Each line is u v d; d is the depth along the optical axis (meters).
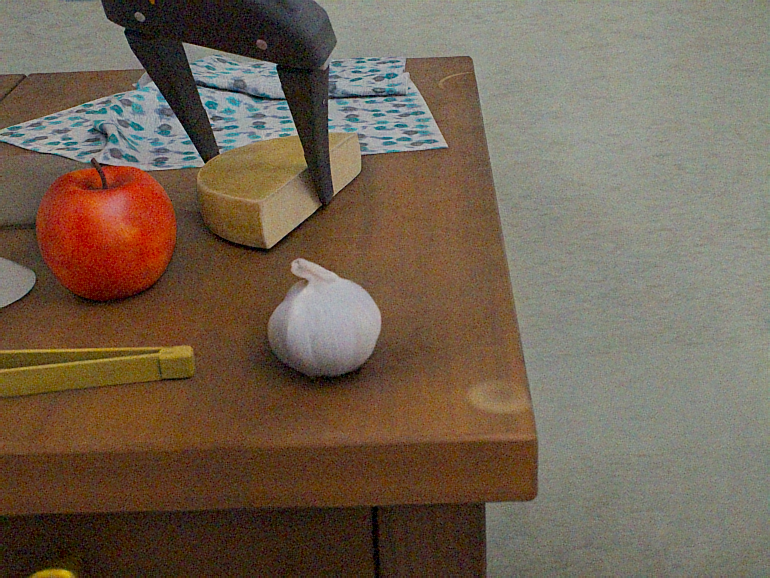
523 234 1.185
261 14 0.629
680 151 1.149
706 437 1.270
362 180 0.811
